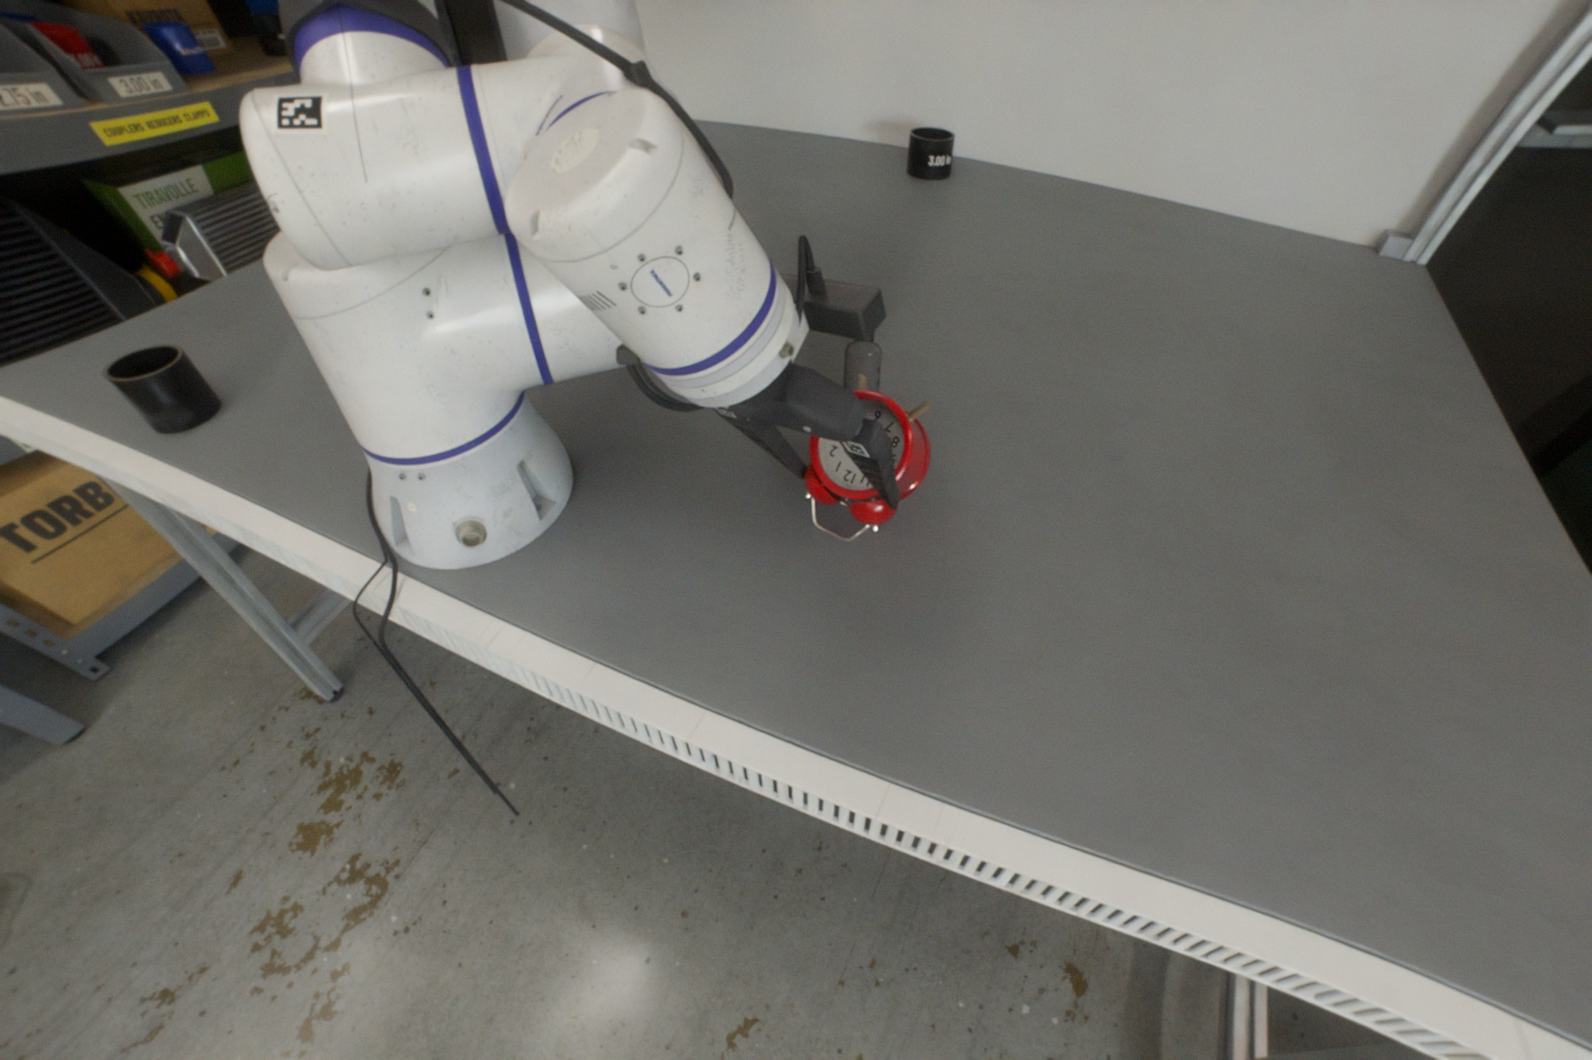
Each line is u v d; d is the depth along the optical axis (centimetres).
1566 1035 39.1
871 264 103.5
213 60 155.3
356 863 123.1
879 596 61.8
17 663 151.3
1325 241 118.0
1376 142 107.2
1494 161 100.8
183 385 75.2
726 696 55.1
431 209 37.8
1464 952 41.5
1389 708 53.6
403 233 38.5
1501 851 45.8
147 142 130.5
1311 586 62.6
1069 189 128.2
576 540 65.9
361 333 47.2
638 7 140.7
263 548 69.3
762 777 52.1
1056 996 110.3
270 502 69.2
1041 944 116.2
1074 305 96.8
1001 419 78.6
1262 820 47.6
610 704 54.7
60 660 141.1
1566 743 51.5
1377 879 44.5
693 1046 105.4
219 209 154.8
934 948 116.3
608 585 62.3
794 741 52.6
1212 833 47.1
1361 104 104.9
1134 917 45.4
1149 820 48.0
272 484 71.1
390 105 35.1
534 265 50.5
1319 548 66.0
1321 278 107.4
